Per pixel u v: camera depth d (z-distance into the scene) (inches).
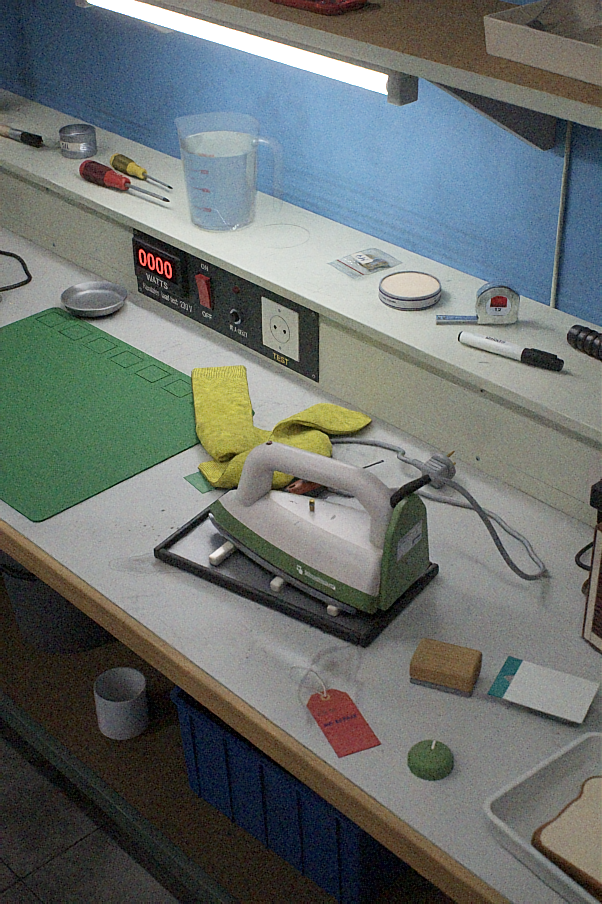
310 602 58.47
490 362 65.47
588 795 47.89
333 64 63.73
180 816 84.48
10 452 69.28
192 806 85.16
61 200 86.97
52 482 66.91
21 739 99.83
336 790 50.33
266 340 76.25
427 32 61.07
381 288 70.67
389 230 77.36
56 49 95.11
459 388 66.40
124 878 89.02
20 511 64.85
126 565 61.36
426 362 66.75
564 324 68.71
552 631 57.16
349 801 49.94
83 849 91.10
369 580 55.86
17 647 98.11
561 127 65.87
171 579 60.46
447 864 46.91
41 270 87.94
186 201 83.02
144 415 72.21
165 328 80.89
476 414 66.22
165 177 86.41
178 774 87.45
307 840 78.19
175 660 55.99
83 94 94.76
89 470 67.78
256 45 67.07
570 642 56.56
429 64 57.42
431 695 53.97
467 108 69.75
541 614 58.11
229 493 61.29
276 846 81.23
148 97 89.37
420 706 53.45
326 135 78.23
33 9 95.32
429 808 49.02
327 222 80.04
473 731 52.26
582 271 68.25
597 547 53.74
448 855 47.33
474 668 53.58
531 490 65.41
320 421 69.60
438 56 57.99
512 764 50.79
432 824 48.39
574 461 62.61
